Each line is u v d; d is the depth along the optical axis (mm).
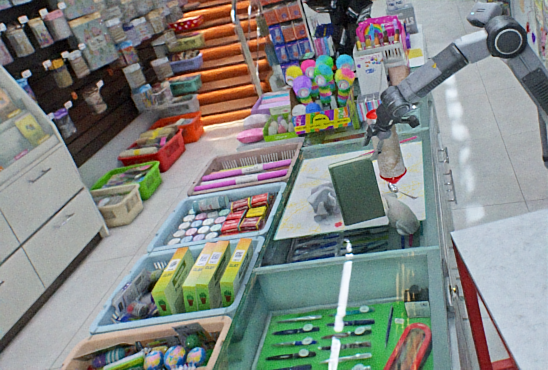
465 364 1611
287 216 1760
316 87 2425
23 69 3816
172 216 1998
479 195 3146
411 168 1849
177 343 1436
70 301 3213
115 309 1626
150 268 1801
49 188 3347
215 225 1910
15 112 3336
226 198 2013
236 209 1914
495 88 4476
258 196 1944
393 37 2576
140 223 3837
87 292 3248
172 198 4064
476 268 1533
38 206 3250
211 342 1433
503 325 1341
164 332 1459
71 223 3470
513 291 1430
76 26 4169
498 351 2185
